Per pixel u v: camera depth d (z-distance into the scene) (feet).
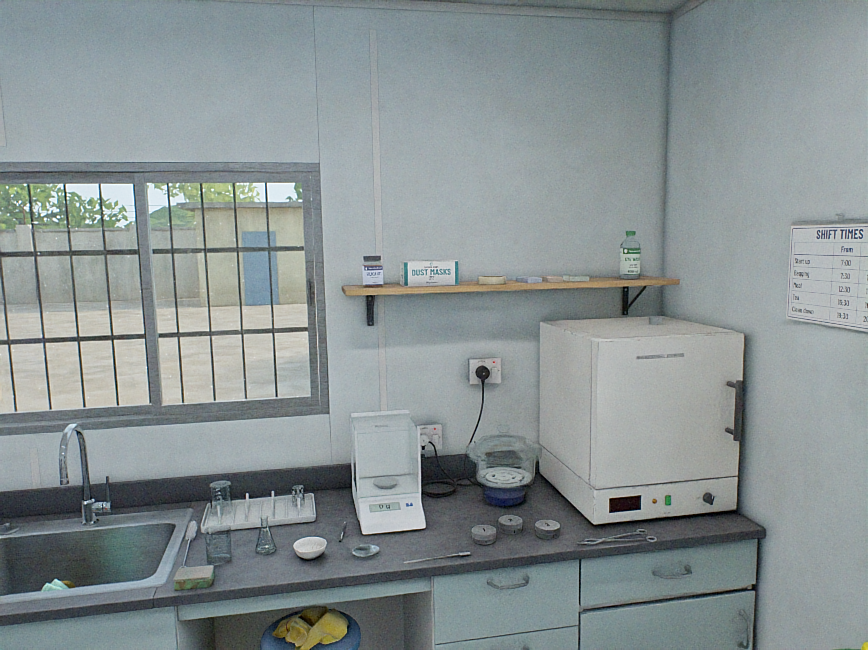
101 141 7.208
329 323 7.933
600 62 8.158
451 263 7.558
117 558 7.181
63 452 6.524
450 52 7.797
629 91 8.276
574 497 7.324
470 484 8.153
